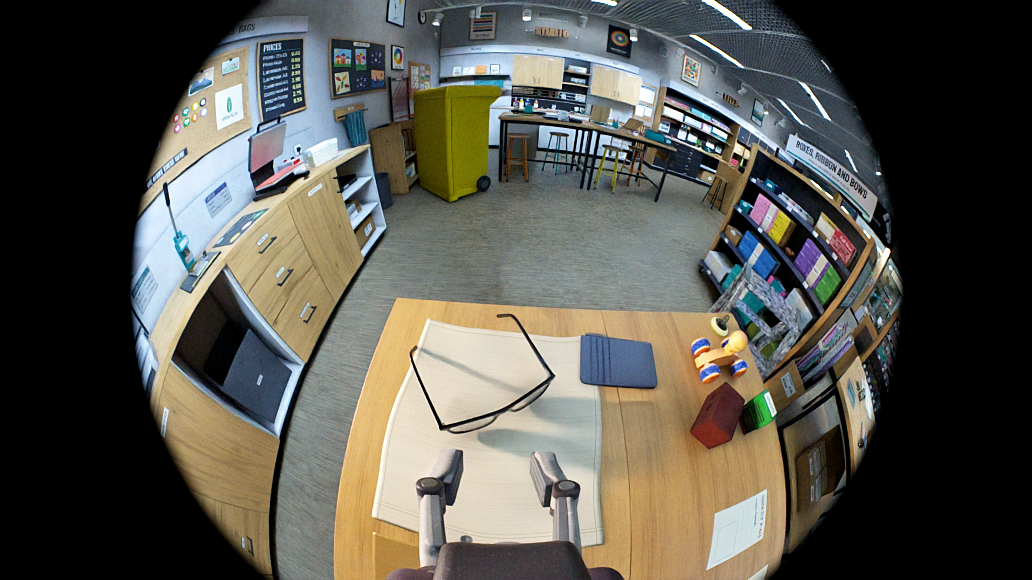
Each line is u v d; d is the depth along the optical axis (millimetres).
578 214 2540
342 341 1270
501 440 247
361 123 1859
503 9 2567
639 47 2910
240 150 623
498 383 300
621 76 3332
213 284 536
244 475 304
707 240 2507
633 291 1738
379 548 123
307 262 1051
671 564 102
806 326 730
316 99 1161
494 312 385
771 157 1008
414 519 163
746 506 125
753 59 1305
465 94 1860
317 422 877
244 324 768
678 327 377
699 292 1781
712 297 1746
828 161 419
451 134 2071
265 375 725
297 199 886
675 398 282
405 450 224
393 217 2348
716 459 202
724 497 154
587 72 3580
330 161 1208
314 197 1024
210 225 537
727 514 130
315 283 1137
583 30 2851
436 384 292
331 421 907
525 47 3239
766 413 184
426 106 2023
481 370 311
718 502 152
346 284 1478
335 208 1249
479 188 2755
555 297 1653
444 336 346
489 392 291
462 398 281
